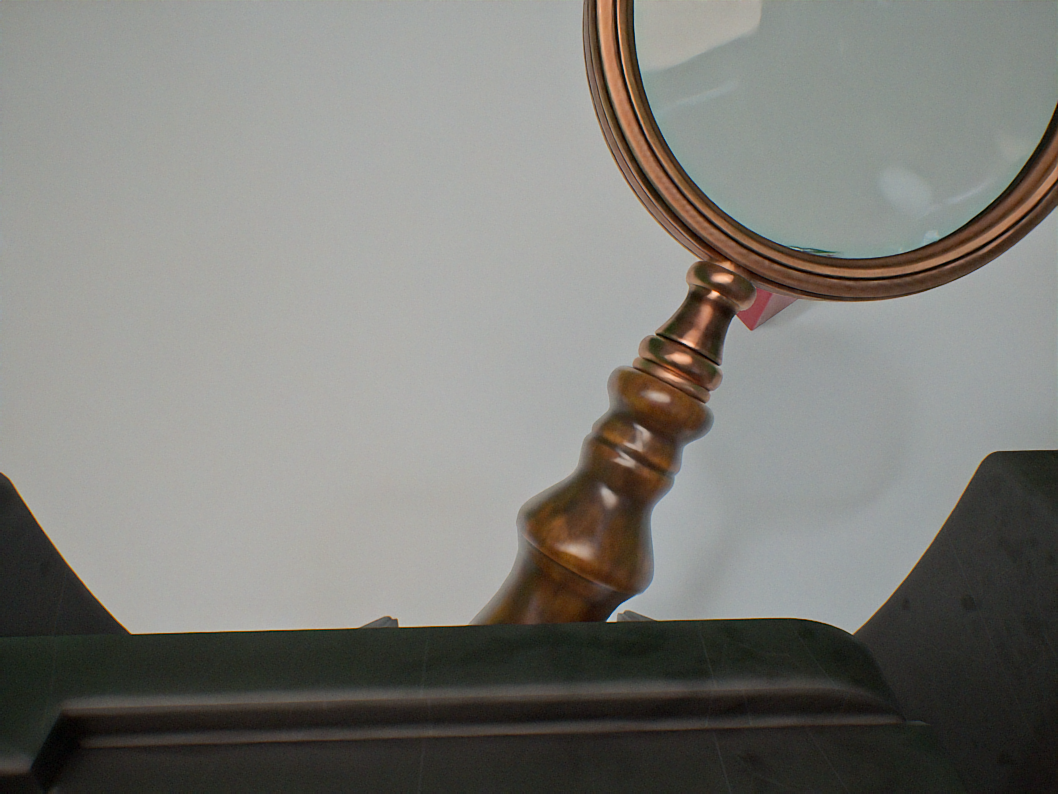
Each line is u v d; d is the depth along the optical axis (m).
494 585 0.312
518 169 0.392
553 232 0.376
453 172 0.392
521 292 0.364
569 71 0.416
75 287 0.371
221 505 0.327
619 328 0.355
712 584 0.310
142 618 0.310
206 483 0.331
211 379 0.350
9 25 0.439
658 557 0.315
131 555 0.320
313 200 0.387
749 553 0.314
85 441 0.340
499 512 0.323
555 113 0.405
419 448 0.335
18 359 0.357
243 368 0.352
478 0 0.438
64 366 0.355
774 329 0.353
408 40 0.427
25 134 0.408
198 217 0.385
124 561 0.319
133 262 0.376
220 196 0.389
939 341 0.349
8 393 0.350
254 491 0.329
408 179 0.391
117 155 0.401
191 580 0.316
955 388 0.340
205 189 0.391
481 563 0.315
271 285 0.369
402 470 0.332
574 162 0.392
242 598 0.312
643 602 0.308
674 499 0.324
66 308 0.366
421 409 0.342
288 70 0.421
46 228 0.384
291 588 0.313
